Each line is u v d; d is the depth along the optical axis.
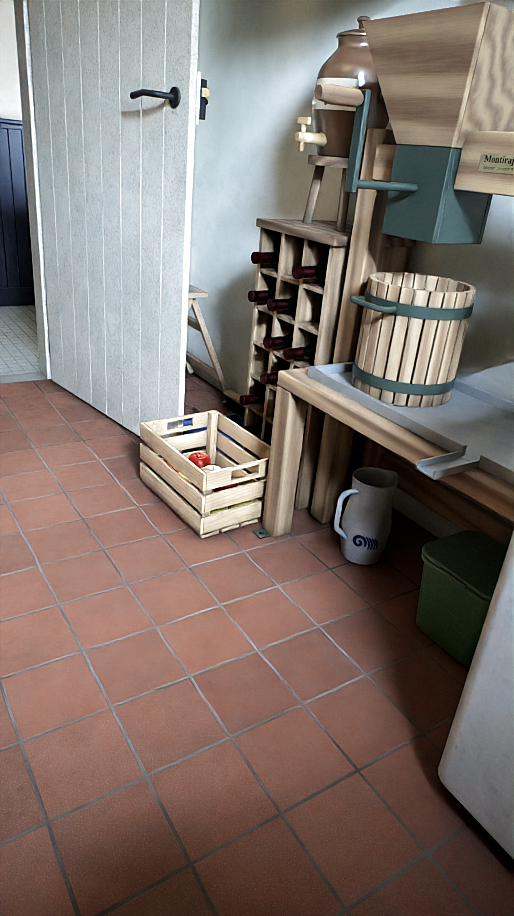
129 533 1.656
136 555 1.570
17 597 1.391
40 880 0.873
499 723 0.890
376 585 1.546
